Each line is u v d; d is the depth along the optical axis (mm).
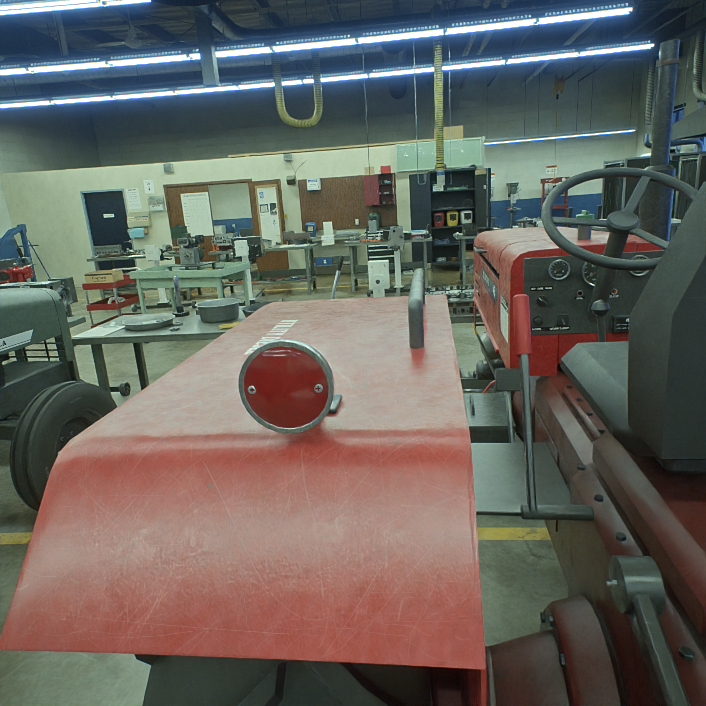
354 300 1205
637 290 1753
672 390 757
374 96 15425
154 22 10446
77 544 509
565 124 15180
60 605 487
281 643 449
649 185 2114
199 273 6537
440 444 508
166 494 518
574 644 1004
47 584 496
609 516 1055
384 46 10427
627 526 1002
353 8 11440
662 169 2081
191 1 5119
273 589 468
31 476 2812
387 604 451
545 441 1752
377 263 4697
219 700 626
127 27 11664
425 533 471
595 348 1193
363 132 15695
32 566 510
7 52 8765
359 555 470
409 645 436
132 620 473
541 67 12818
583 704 941
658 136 2080
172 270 7194
